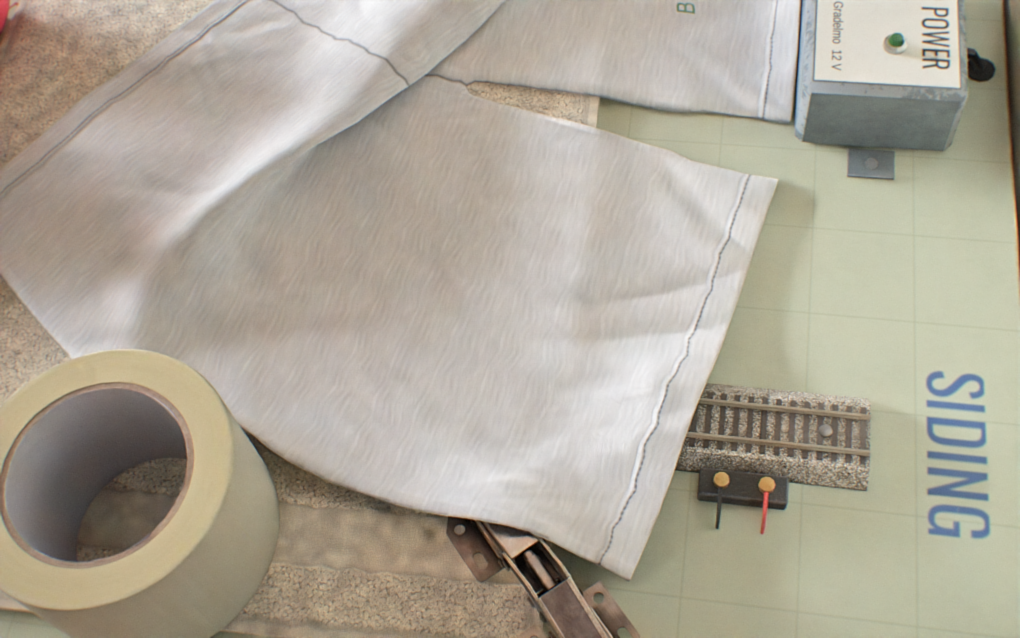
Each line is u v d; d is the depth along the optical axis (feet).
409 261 2.058
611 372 1.914
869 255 2.010
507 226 2.075
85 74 2.367
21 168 2.243
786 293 1.988
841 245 2.025
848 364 1.913
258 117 2.241
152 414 1.775
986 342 1.910
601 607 1.734
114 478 1.917
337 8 2.366
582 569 1.786
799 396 1.864
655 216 2.073
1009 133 2.109
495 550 1.769
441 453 1.869
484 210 2.095
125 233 2.145
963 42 2.026
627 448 1.830
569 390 1.905
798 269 2.009
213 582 1.668
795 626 1.715
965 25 2.051
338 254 2.079
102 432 1.811
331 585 1.796
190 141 2.238
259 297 2.049
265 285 2.061
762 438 1.830
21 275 2.119
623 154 2.137
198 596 1.661
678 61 2.242
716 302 1.976
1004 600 1.706
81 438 1.793
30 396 1.719
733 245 2.029
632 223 2.067
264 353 1.993
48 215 2.182
